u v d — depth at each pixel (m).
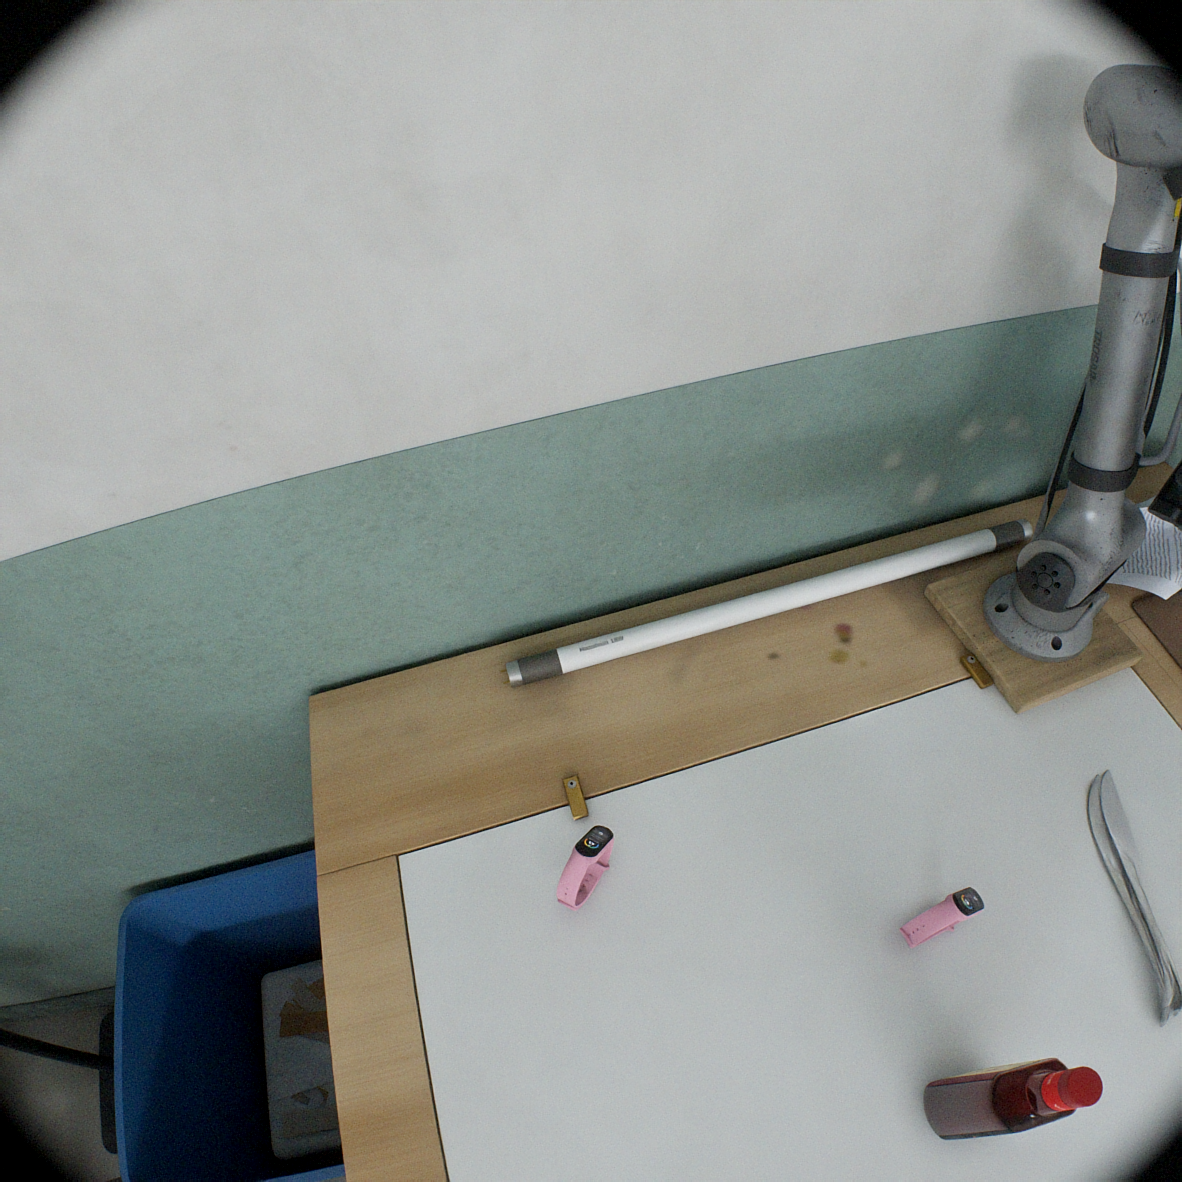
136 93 0.296
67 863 0.808
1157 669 0.624
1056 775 0.569
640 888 0.540
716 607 0.679
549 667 0.652
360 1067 0.468
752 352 0.532
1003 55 0.394
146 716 0.645
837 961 0.494
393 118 0.345
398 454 0.509
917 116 0.418
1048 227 0.511
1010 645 0.632
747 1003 0.482
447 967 0.511
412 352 0.453
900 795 0.572
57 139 0.296
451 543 0.592
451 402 0.491
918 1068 0.444
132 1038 0.782
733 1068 0.456
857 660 0.658
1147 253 0.400
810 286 0.500
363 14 0.304
